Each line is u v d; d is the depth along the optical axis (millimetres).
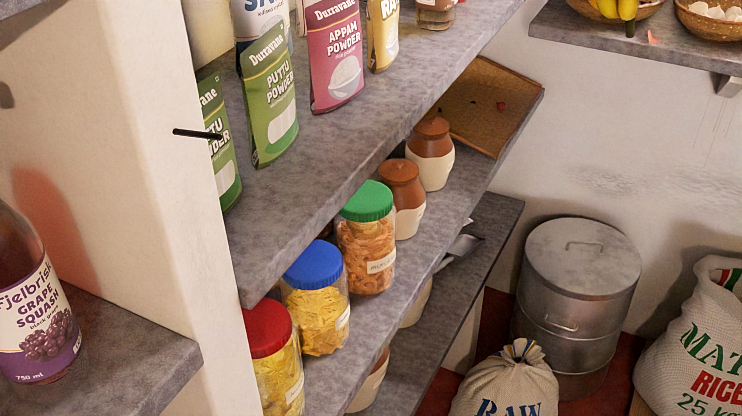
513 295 2477
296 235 776
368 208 1153
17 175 635
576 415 2056
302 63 1139
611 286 1806
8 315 512
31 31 493
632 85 1809
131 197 558
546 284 1844
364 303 1259
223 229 649
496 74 1949
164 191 553
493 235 2067
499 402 1723
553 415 1820
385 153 951
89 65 482
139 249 602
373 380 1469
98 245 636
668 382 1855
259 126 844
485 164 1623
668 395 1878
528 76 1944
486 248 2019
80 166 569
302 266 1067
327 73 958
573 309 1836
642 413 1980
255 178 868
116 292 676
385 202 1166
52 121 550
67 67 497
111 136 521
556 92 1931
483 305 2440
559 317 1876
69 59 490
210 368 699
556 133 2008
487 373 1779
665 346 1876
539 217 2218
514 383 1726
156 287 628
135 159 523
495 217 2138
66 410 585
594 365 1994
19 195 658
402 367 1667
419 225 1441
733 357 1713
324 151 916
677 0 1499
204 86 730
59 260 699
